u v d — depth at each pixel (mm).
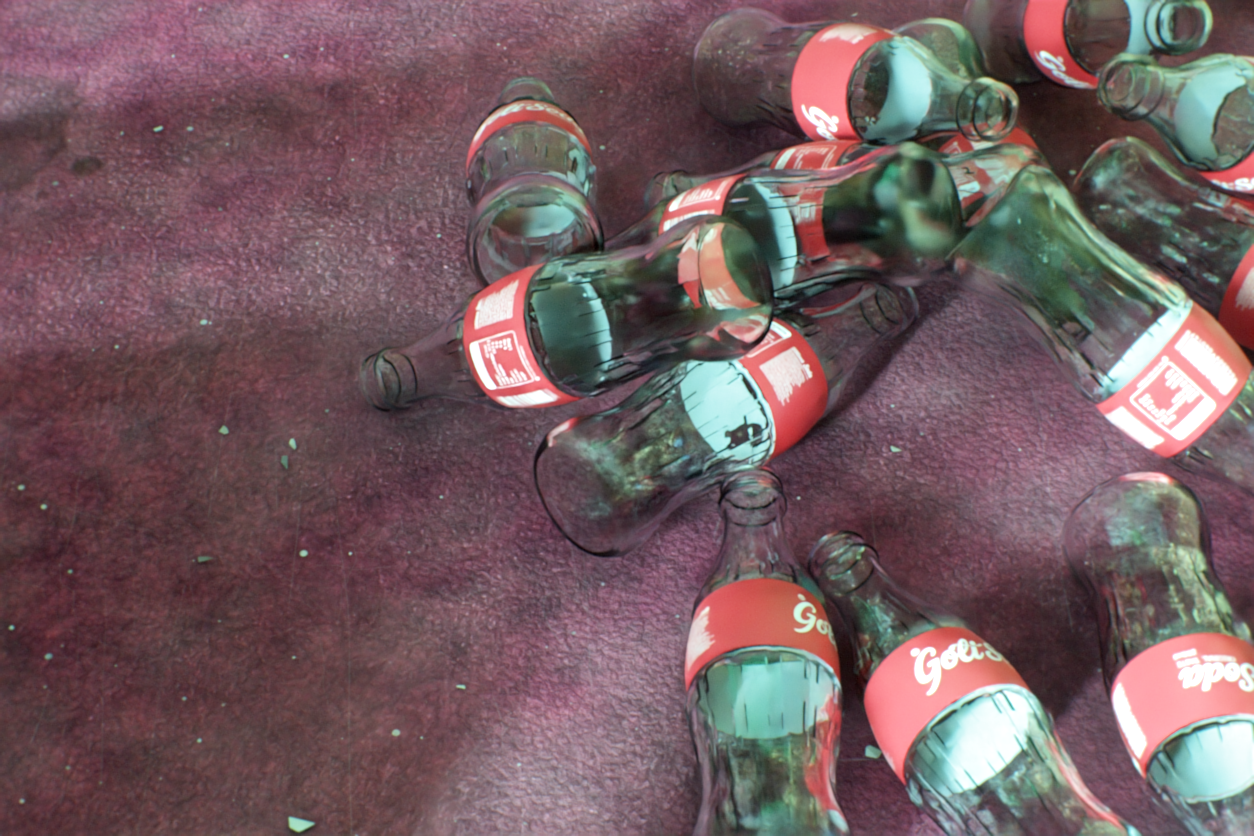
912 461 960
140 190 1082
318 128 1111
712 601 853
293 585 920
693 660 843
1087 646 894
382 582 920
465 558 928
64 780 859
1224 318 982
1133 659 835
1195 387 892
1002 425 973
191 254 1052
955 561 923
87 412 986
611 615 907
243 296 1033
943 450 964
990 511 941
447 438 972
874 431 972
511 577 921
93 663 895
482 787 854
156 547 934
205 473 961
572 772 858
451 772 859
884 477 954
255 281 1039
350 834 841
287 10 1174
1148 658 830
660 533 935
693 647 847
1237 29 1152
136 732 873
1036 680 883
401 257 1048
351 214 1069
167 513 947
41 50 1155
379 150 1099
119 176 1089
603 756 862
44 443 974
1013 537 931
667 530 936
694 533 935
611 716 875
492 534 936
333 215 1068
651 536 934
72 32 1164
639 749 864
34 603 916
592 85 1129
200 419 982
